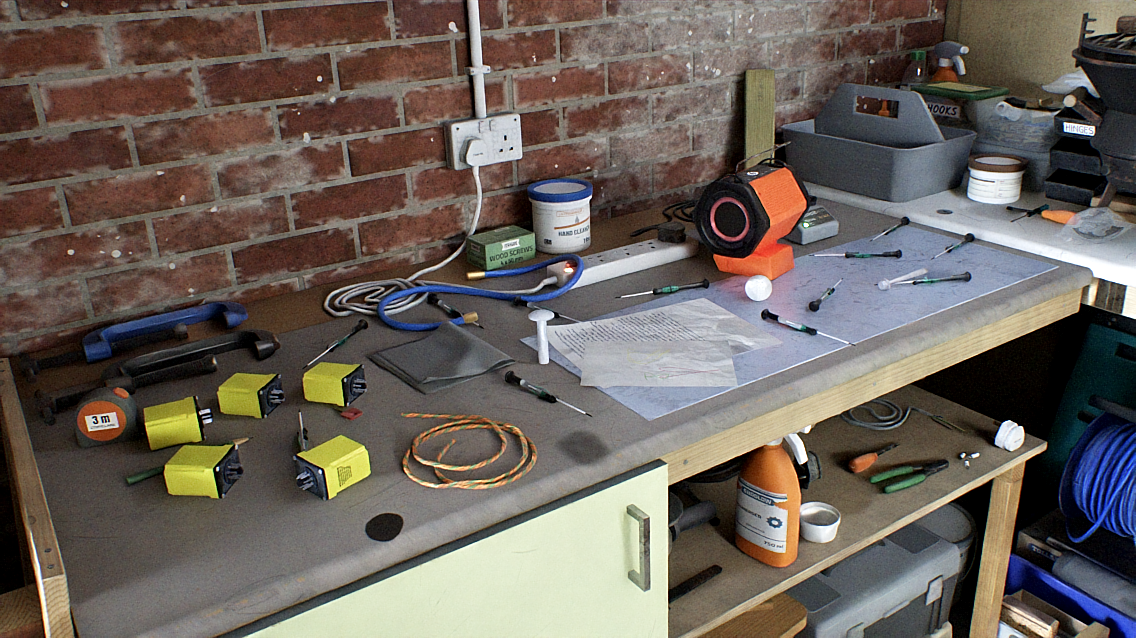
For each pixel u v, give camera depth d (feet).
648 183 6.685
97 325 4.913
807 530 4.905
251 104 5.023
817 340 4.509
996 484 5.760
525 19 5.767
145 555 3.134
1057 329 7.762
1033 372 8.041
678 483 5.492
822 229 5.883
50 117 4.513
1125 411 6.219
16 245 4.595
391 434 3.831
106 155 4.697
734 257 5.206
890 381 4.566
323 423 3.941
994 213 6.132
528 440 3.711
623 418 3.880
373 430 3.868
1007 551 5.917
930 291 5.039
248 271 5.273
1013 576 6.709
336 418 3.978
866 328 4.618
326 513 3.322
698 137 6.820
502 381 4.244
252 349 4.688
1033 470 7.743
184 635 2.822
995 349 8.298
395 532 3.196
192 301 5.150
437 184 5.766
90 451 3.798
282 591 2.970
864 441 5.850
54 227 4.663
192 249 5.067
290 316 5.087
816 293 5.077
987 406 8.510
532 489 3.438
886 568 5.805
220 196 5.075
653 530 3.829
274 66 5.023
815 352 4.385
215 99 4.905
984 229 5.833
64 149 4.587
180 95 4.805
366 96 5.353
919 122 6.522
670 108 6.600
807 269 5.431
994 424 5.759
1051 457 7.358
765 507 4.643
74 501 3.458
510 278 5.504
